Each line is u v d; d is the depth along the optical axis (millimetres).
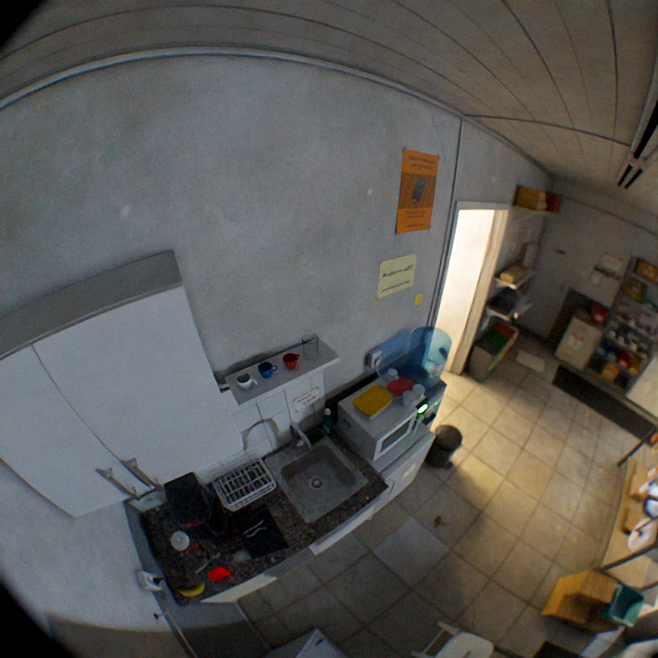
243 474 1203
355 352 1477
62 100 198
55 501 279
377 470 1347
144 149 451
